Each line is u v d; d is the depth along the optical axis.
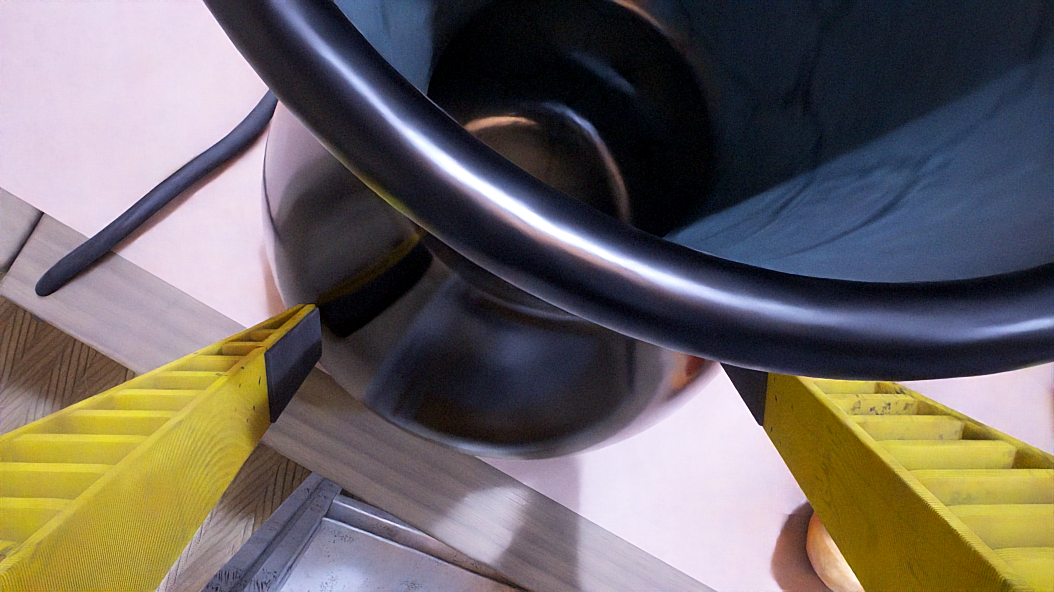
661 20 0.136
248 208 0.274
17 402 0.940
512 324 0.143
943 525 0.081
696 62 0.136
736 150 0.120
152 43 0.274
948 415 0.111
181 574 0.950
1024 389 0.300
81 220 0.268
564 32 0.251
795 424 0.127
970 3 0.072
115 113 0.271
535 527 0.280
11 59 0.268
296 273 0.177
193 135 0.274
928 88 0.075
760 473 0.288
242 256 0.273
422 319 0.151
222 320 0.272
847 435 0.106
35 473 0.091
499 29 0.251
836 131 0.091
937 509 0.083
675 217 0.264
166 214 0.272
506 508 0.279
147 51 0.273
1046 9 0.063
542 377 0.157
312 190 0.161
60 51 0.270
